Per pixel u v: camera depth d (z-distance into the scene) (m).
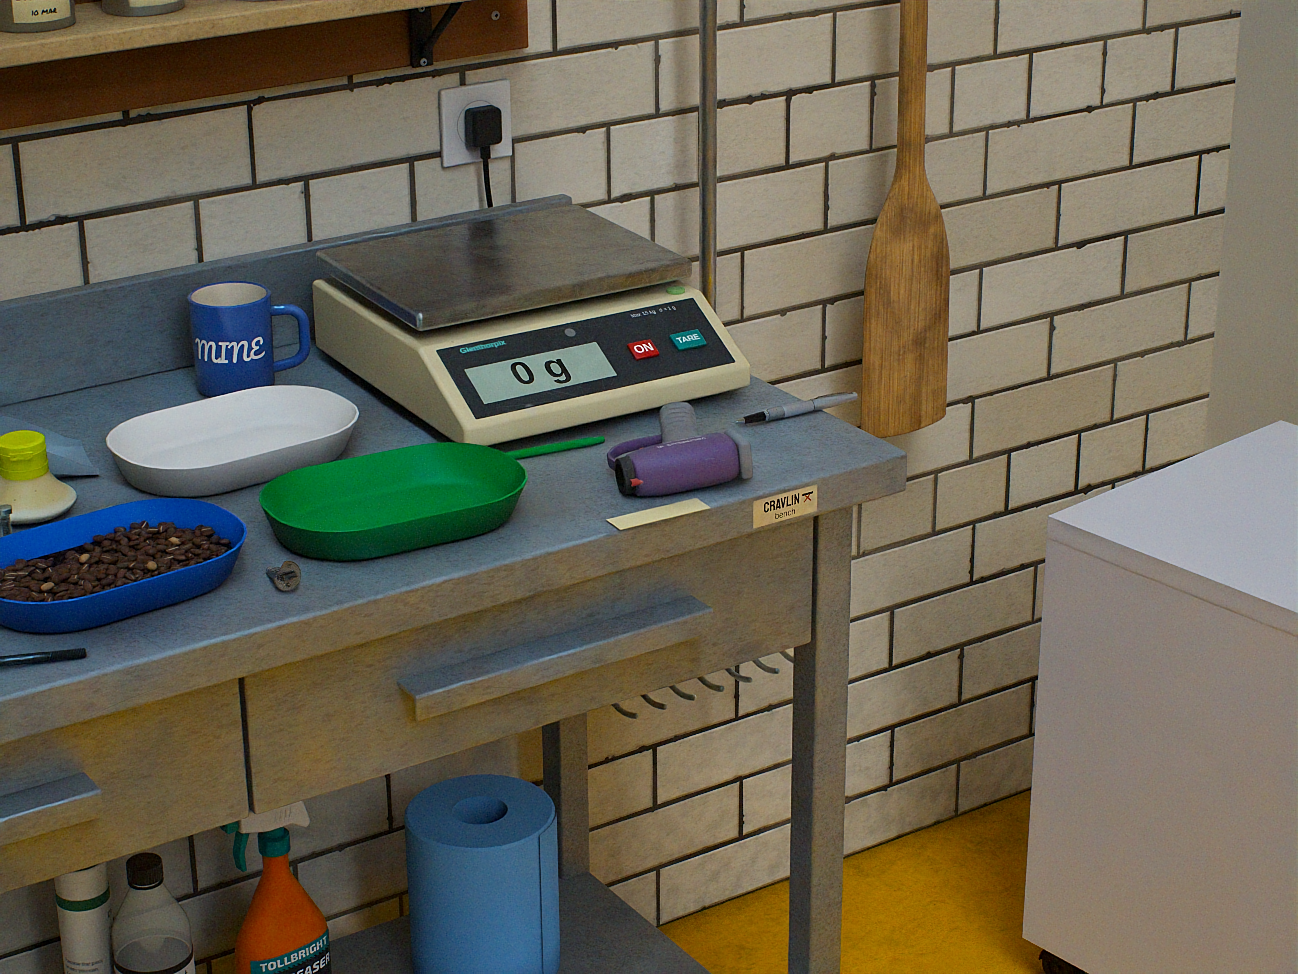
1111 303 3.300
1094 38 3.131
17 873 1.982
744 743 3.194
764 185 2.921
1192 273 3.367
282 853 2.604
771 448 2.315
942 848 3.386
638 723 3.084
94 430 2.371
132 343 2.484
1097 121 3.180
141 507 2.125
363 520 2.165
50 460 2.240
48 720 1.903
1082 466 3.371
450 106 2.645
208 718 2.033
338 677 2.091
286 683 2.064
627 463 2.201
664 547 2.182
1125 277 3.299
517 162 2.725
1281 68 3.779
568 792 2.907
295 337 2.583
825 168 2.962
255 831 2.578
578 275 2.419
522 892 2.676
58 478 2.264
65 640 1.963
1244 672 2.693
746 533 2.229
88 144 2.447
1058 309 3.250
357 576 2.067
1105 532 2.809
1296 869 2.710
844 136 2.962
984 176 3.105
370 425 2.377
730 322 2.959
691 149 2.847
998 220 3.142
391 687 2.124
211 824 2.068
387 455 2.222
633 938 2.832
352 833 2.898
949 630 3.333
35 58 2.234
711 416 2.390
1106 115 3.185
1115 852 2.912
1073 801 2.942
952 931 3.200
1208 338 3.427
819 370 3.059
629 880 3.161
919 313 2.995
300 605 2.018
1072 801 2.944
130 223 2.499
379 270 2.439
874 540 3.203
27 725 1.895
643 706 3.080
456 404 2.289
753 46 2.847
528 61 2.691
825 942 2.518
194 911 2.811
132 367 2.492
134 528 2.110
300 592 2.040
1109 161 3.214
